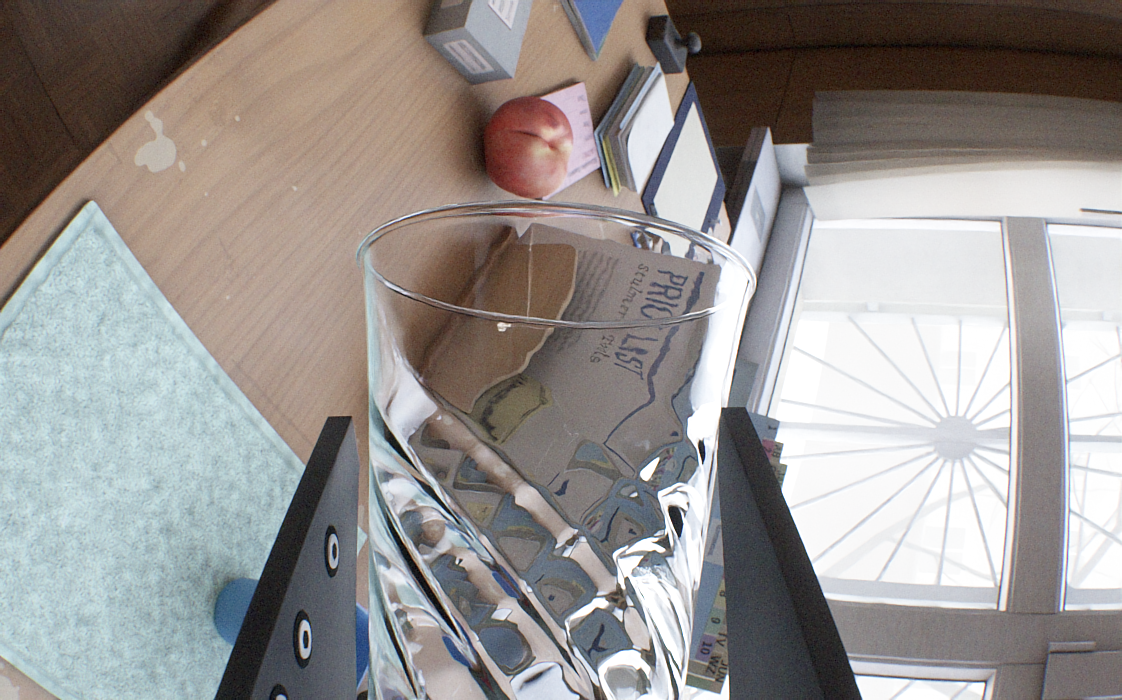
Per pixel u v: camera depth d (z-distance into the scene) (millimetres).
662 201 1143
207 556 487
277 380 549
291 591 101
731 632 129
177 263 468
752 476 121
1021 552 985
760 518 113
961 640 936
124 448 431
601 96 974
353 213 610
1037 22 1642
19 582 356
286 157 544
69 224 390
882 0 1841
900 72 1812
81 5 996
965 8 1731
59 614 379
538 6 835
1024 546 990
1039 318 1269
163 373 457
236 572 509
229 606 478
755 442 130
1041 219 1446
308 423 577
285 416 557
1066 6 1552
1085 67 1582
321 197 578
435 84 688
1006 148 1241
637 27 1069
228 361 509
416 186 675
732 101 1950
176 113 455
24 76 928
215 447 495
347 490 136
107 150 411
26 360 368
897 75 1805
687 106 1234
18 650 348
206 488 488
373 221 631
